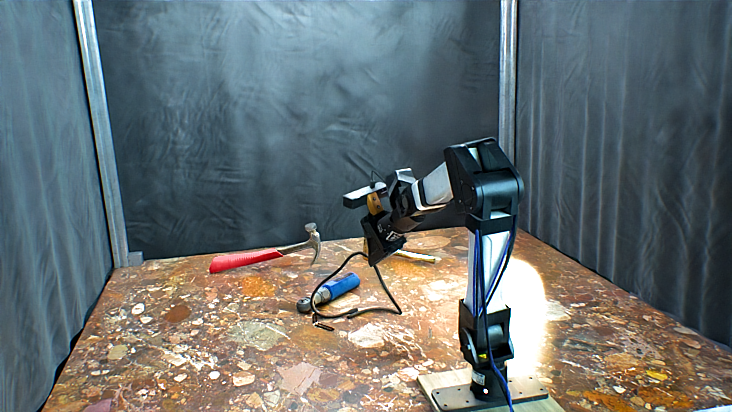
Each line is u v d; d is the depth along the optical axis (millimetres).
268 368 1261
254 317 1505
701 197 1291
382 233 1340
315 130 1979
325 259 1894
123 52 1812
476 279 1006
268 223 2019
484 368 1066
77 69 1730
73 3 1710
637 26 1435
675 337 1317
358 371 1233
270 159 1971
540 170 1946
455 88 2049
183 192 1941
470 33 2019
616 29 1517
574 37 1696
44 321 1237
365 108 1998
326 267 1825
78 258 1559
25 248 1152
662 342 1298
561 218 1849
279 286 1695
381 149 2040
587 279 1648
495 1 2015
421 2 1962
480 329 1047
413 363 1255
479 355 1089
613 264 1611
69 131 1558
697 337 1314
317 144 1991
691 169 1313
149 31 1810
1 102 1115
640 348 1277
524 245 1941
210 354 1331
